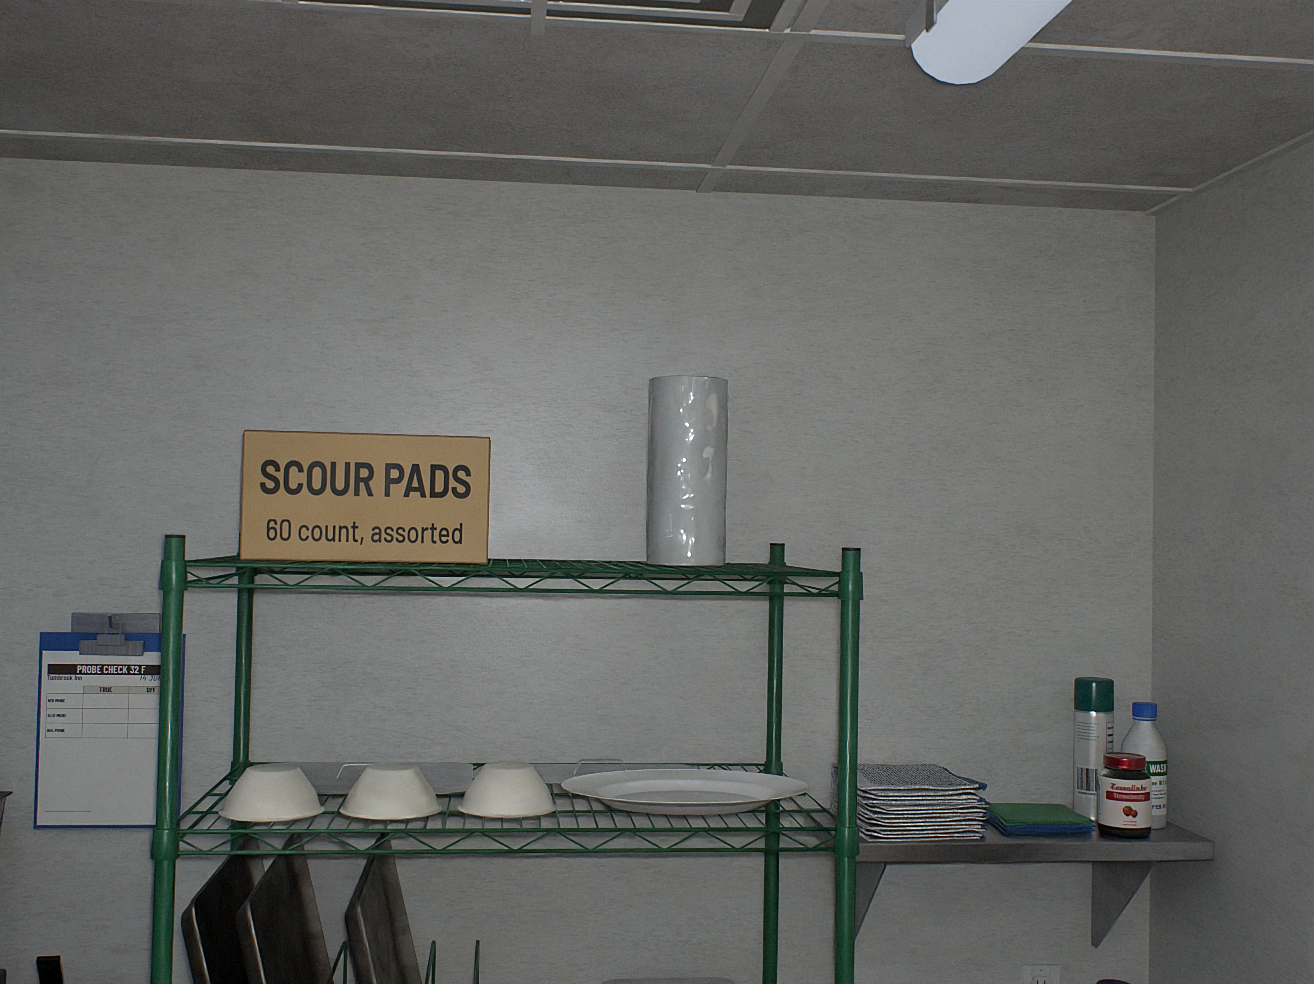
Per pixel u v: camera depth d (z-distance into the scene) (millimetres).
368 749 2300
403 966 2233
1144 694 2451
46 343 2261
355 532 1927
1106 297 2463
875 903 2387
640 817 2346
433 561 1942
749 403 2387
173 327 2284
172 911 1751
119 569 2264
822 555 2394
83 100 1942
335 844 2289
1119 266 2468
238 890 2132
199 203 2294
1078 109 1893
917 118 1949
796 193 2394
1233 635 2182
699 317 2381
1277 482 2068
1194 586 2308
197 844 2265
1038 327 2448
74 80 1854
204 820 2267
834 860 2381
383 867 2237
